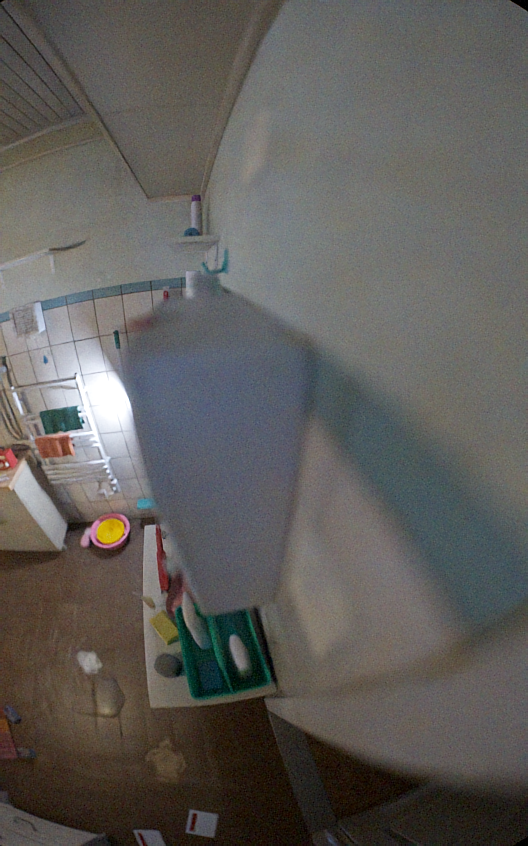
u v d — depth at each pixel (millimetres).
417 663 87
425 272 79
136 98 218
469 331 68
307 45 63
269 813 356
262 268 279
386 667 111
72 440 1442
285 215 190
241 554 303
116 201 906
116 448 1648
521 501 53
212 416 192
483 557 65
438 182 57
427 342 87
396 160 69
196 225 829
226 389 183
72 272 1033
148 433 187
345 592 168
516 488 55
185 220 1055
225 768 608
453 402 80
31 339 1133
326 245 142
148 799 359
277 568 347
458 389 77
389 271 98
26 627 1074
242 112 242
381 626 122
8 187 634
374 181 86
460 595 72
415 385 98
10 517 1310
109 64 108
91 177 791
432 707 55
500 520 60
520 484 54
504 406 59
